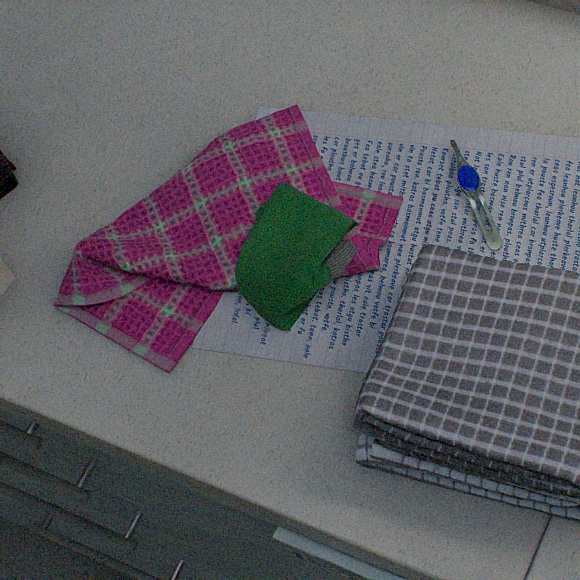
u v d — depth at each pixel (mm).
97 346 1041
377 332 1005
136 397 1017
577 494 876
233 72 1130
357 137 1081
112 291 1045
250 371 1010
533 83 1076
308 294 994
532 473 875
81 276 1042
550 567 910
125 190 1098
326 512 953
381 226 1039
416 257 1026
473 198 1030
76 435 1035
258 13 1152
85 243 1047
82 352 1041
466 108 1076
